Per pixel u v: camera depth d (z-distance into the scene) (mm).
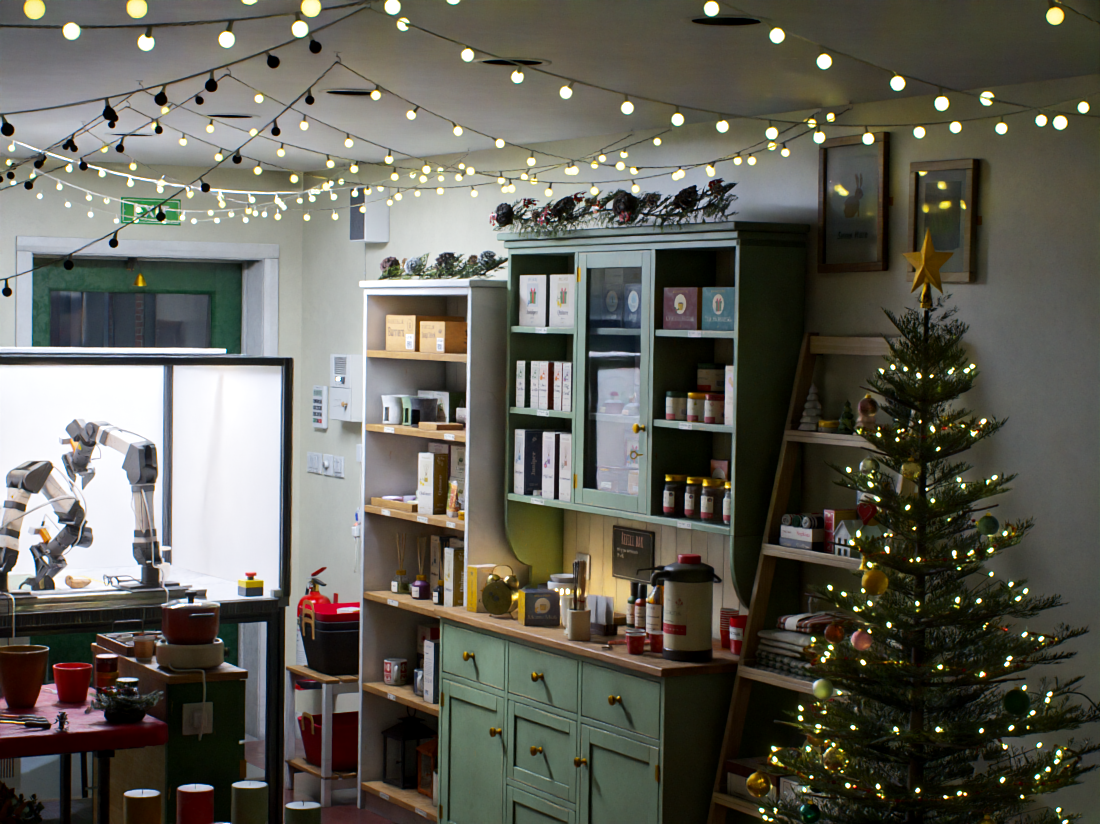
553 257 7633
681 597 6410
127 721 5957
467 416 7595
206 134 7758
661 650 6574
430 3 4428
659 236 6714
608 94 6159
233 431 8119
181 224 9434
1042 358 5644
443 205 8531
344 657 8473
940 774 5307
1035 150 5662
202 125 7389
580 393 7155
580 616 6787
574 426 7189
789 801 5522
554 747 6862
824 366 6439
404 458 8399
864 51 5094
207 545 8328
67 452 8413
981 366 5846
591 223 7573
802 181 6526
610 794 6575
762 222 6381
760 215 6712
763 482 6447
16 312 9093
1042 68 5372
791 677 6135
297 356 9717
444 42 5053
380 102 6495
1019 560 5724
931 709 5280
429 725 8500
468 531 7601
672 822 6334
